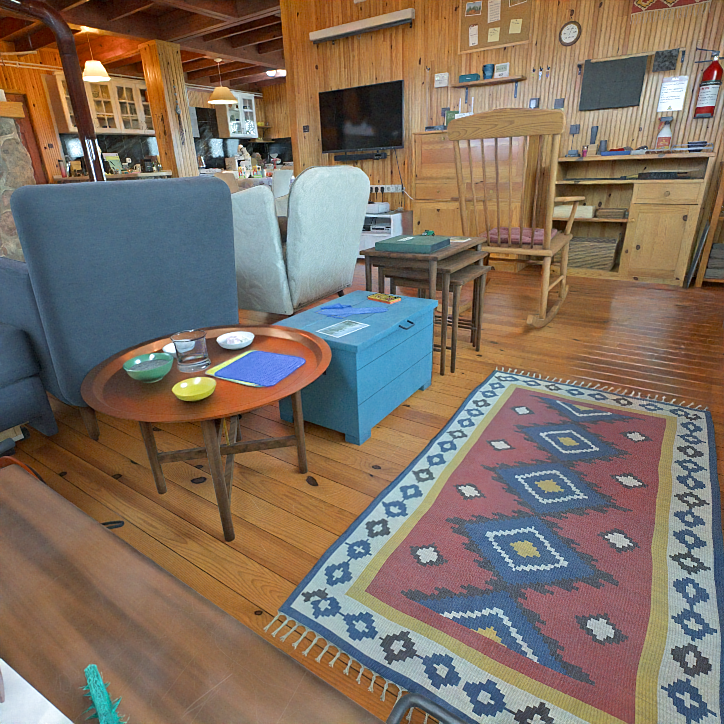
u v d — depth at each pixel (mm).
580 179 3403
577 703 761
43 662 349
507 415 1644
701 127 3144
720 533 1088
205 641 361
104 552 451
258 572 1047
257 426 1651
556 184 3473
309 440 1552
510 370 2010
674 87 3142
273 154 9916
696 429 1511
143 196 1418
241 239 2225
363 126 4416
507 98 3745
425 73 4031
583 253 3519
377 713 764
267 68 8309
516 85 3671
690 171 3249
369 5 4091
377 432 1582
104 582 417
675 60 3036
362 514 1201
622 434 1502
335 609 945
